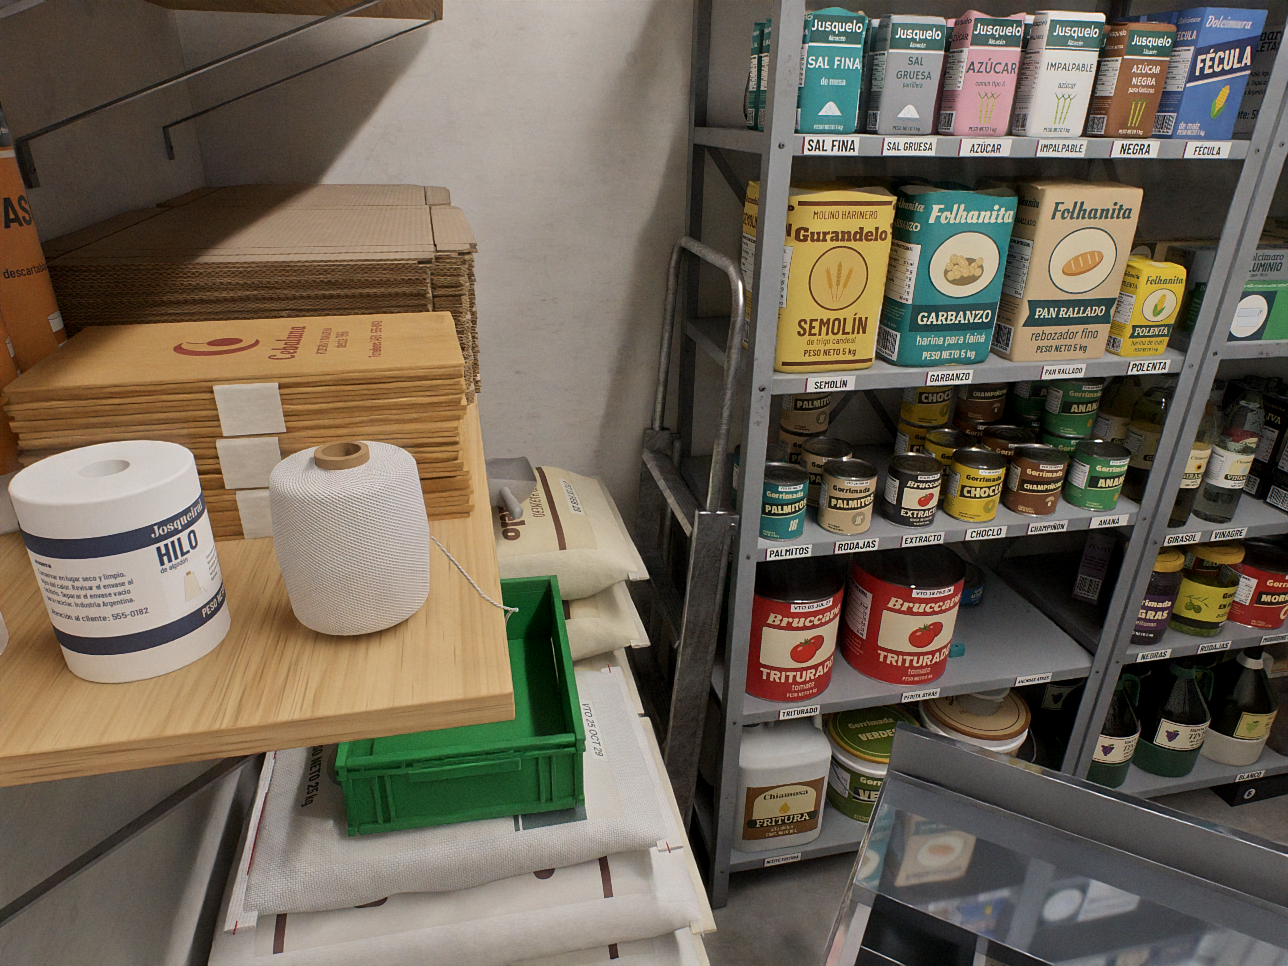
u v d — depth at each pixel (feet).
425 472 1.989
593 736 3.999
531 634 4.606
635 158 5.262
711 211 5.507
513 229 5.278
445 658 1.556
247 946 3.400
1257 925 3.394
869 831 3.929
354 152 4.900
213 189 4.347
